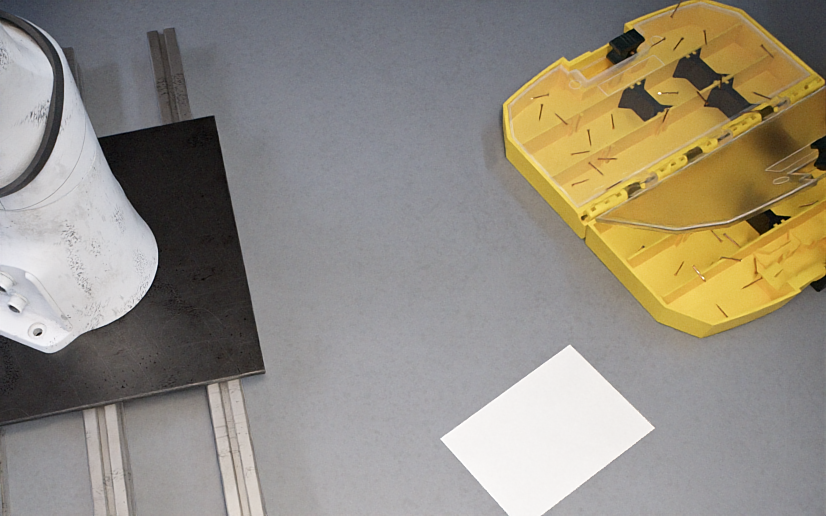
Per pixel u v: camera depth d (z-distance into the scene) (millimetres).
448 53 907
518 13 922
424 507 724
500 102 879
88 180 654
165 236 797
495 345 776
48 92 572
